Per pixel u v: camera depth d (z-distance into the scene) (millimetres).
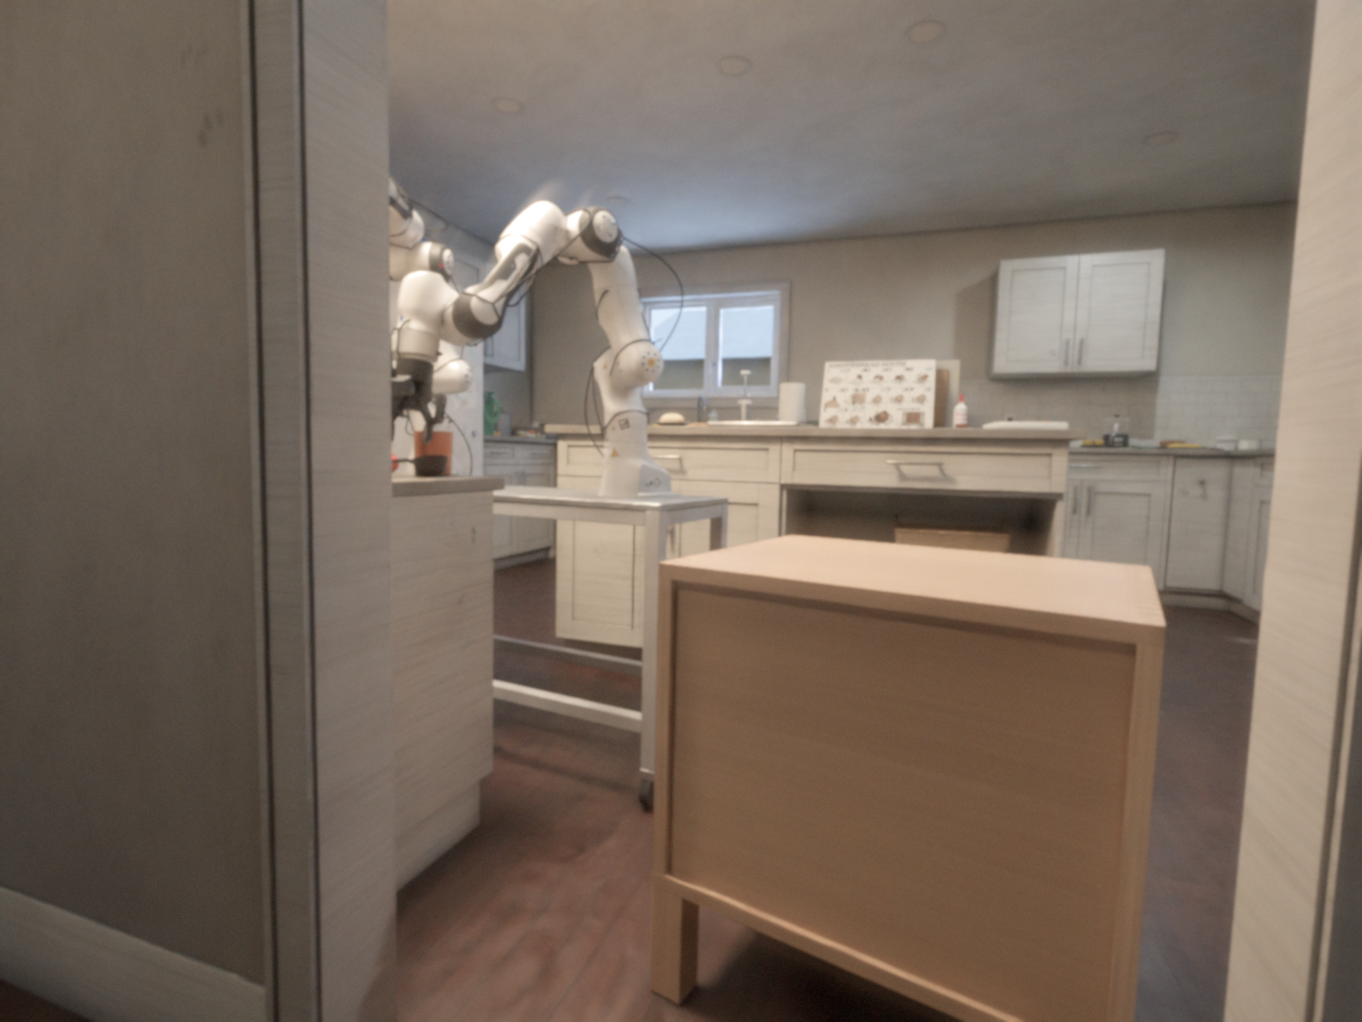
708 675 972
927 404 2618
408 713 1276
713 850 983
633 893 1280
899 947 843
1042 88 2978
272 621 799
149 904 930
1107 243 4495
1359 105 484
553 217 1554
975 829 787
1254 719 588
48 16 880
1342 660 474
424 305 1383
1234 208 4255
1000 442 2098
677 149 3652
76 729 958
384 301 871
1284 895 528
